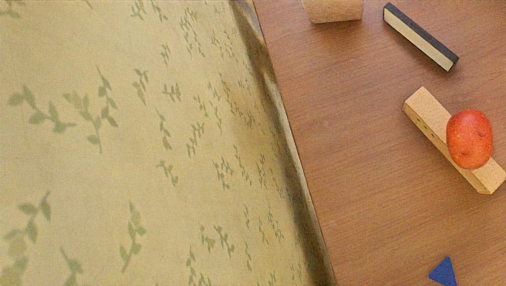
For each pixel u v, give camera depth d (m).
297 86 0.679
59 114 0.203
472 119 0.534
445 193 0.628
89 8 0.264
